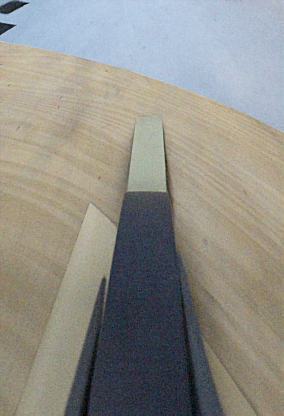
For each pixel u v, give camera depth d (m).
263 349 0.132
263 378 0.129
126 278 0.094
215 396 0.076
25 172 0.168
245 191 0.162
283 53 1.162
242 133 0.187
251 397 0.127
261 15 1.485
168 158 0.169
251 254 0.146
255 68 1.051
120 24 1.328
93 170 0.164
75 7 1.505
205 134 0.183
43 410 0.124
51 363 0.128
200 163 0.168
